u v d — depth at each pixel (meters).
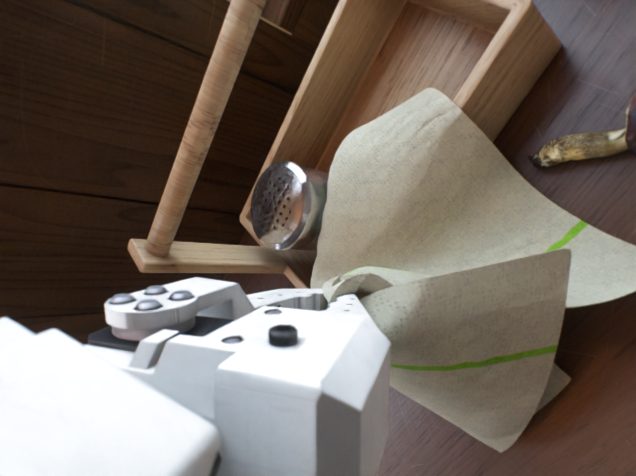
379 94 0.307
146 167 0.383
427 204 0.239
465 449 0.271
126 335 0.097
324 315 0.101
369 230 0.249
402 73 0.294
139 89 0.337
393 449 0.308
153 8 0.307
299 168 0.263
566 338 0.231
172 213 0.226
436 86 0.276
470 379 0.184
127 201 0.395
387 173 0.239
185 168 0.214
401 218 0.243
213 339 0.087
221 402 0.073
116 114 0.340
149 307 0.096
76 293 0.427
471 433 0.235
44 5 0.272
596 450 0.222
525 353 0.178
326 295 0.159
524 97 0.242
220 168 0.430
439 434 0.283
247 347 0.082
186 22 0.325
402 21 0.293
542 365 0.183
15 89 0.291
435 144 0.225
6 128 0.303
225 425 0.073
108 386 0.053
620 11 0.213
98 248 0.409
